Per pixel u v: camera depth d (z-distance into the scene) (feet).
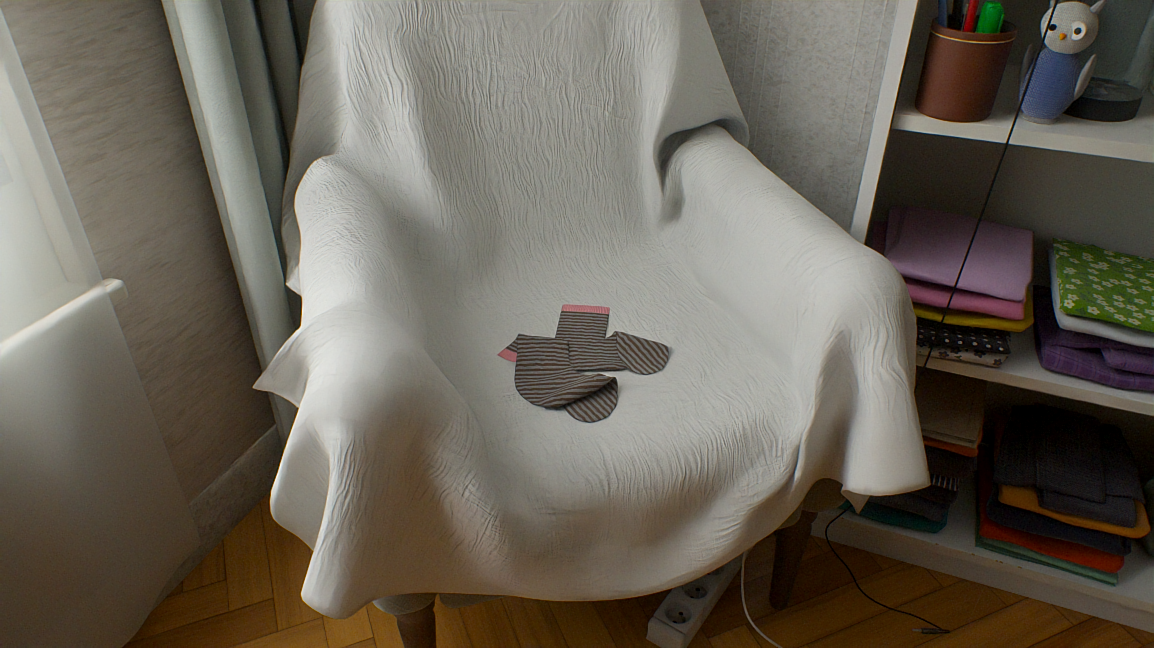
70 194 3.052
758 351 3.435
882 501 4.137
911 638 3.938
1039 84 2.973
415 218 3.741
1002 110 3.172
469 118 3.660
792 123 4.325
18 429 3.242
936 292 3.506
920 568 4.283
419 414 2.548
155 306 3.744
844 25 3.983
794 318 3.140
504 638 3.936
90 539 3.351
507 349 3.454
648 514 2.964
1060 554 3.919
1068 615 4.046
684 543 3.091
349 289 2.770
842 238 3.115
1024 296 3.323
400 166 3.651
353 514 2.527
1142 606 3.837
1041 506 3.794
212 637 3.940
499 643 3.914
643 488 2.926
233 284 4.178
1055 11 2.873
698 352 3.447
